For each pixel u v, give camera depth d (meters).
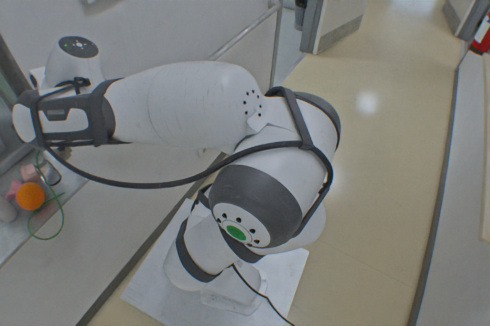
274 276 0.880
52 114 0.379
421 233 1.786
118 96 0.344
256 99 0.315
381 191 1.980
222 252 0.489
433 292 1.368
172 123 0.317
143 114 0.337
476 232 1.238
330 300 1.535
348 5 2.869
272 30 1.921
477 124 1.777
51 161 0.889
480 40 1.957
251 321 0.799
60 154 0.881
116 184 0.333
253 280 0.803
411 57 3.081
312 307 1.512
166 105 0.312
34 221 0.758
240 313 0.806
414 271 1.634
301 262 0.909
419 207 1.905
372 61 2.984
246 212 0.265
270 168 0.278
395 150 2.218
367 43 3.216
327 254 1.697
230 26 1.446
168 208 1.708
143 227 1.545
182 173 1.675
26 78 0.688
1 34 0.584
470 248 1.226
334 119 0.351
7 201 0.733
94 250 1.245
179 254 0.525
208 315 0.806
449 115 2.502
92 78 0.484
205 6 1.203
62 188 0.828
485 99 1.190
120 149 1.131
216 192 0.282
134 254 1.575
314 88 2.663
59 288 1.127
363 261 1.672
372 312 1.495
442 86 2.773
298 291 1.563
